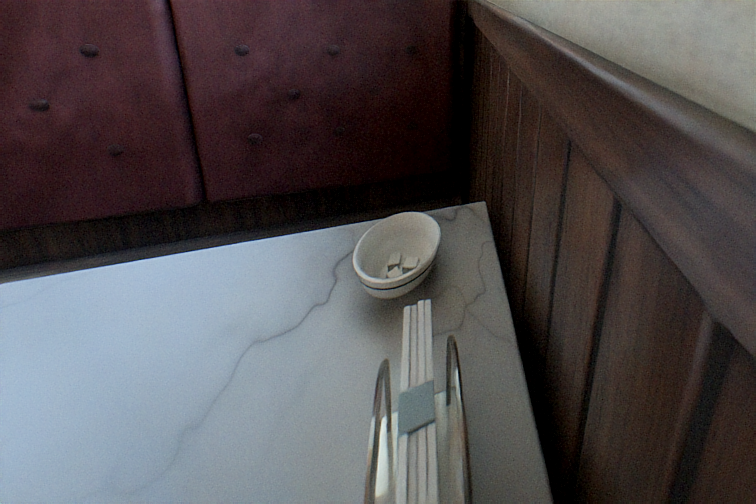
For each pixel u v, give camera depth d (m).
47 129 0.524
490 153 0.534
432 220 0.359
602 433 0.177
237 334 0.275
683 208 0.098
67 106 0.526
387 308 0.306
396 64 0.688
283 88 0.626
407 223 0.367
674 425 0.125
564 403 0.229
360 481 0.201
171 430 0.217
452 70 0.739
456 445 0.217
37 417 0.218
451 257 0.367
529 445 0.223
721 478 0.104
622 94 0.131
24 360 0.247
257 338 0.274
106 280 0.312
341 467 0.207
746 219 0.079
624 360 0.157
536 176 0.295
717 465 0.106
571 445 0.217
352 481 0.201
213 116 0.598
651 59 0.144
